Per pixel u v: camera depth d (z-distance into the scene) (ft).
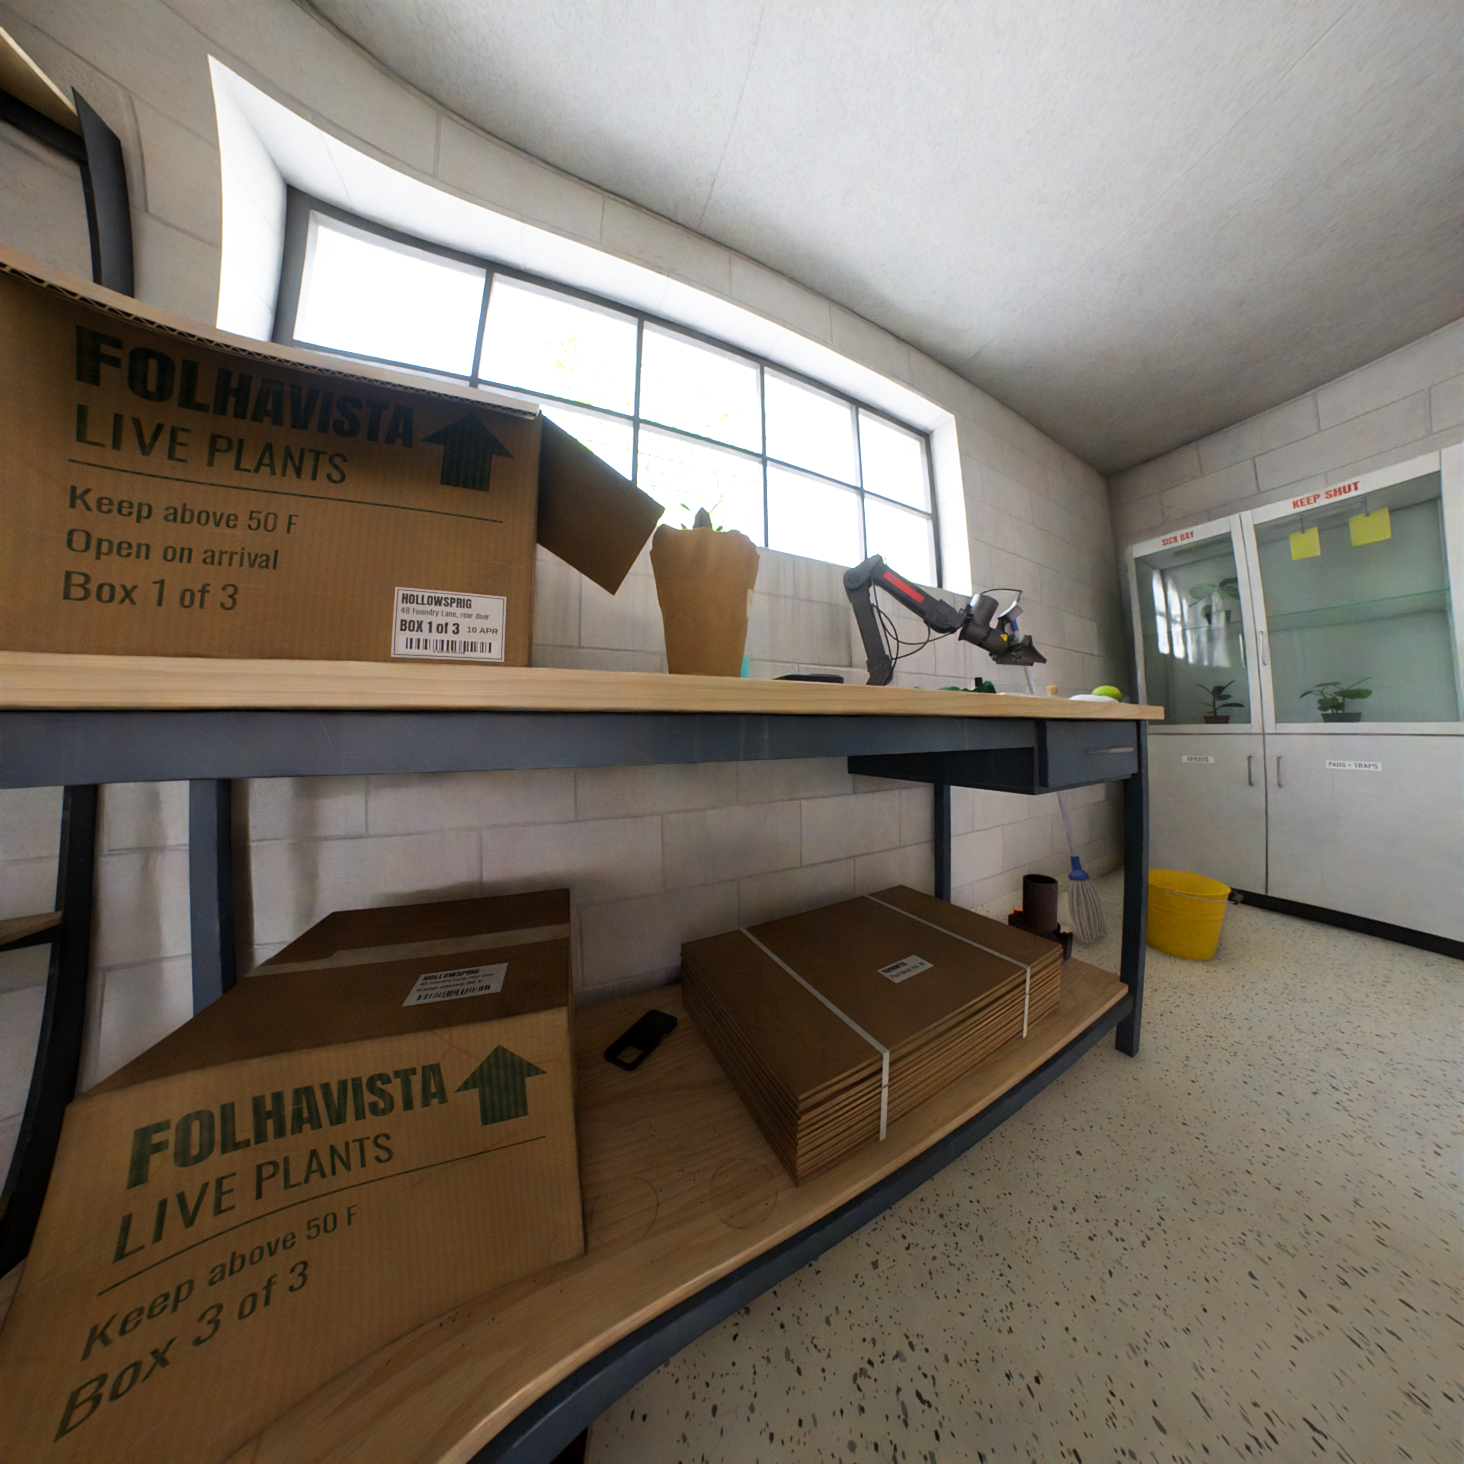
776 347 4.283
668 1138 1.815
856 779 4.163
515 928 1.911
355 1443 0.956
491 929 1.892
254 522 1.016
